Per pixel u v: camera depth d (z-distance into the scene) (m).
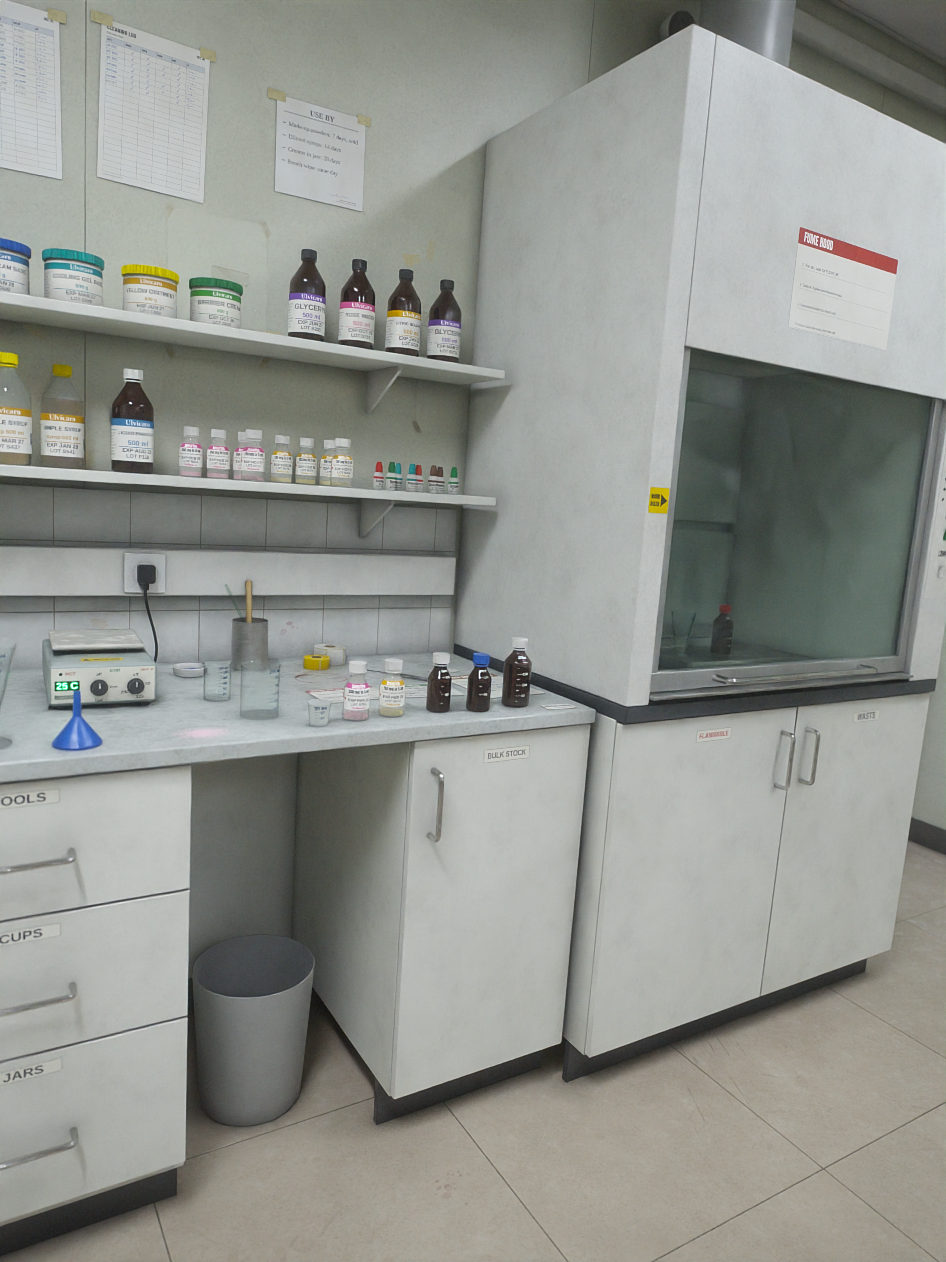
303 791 2.132
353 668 1.592
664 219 1.651
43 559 1.764
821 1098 1.987
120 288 1.806
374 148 2.034
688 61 1.589
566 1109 1.894
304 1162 1.694
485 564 2.225
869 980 2.512
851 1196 1.705
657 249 1.669
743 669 1.964
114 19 1.719
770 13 2.061
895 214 1.950
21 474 1.581
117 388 1.835
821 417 2.495
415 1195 1.634
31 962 1.328
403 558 2.189
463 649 2.329
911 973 2.567
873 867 2.367
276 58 1.888
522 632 2.089
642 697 1.792
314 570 2.071
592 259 1.835
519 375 2.075
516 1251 1.528
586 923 1.903
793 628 2.594
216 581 1.954
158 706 1.607
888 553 2.327
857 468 2.400
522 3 2.166
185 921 1.445
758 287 1.769
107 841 1.357
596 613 1.850
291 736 1.480
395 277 2.114
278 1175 1.658
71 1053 1.383
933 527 2.227
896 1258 1.567
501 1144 1.778
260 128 1.896
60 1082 1.382
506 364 2.122
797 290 1.828
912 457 2.263
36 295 1.730
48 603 1.827
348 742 1.534
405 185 2.088
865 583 2.387
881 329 1.990
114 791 1.350
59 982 1.355
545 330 1.983
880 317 1.981
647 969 1.958
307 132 1.946
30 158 1.683
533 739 1.765
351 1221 1.566
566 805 1.842
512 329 2.096
